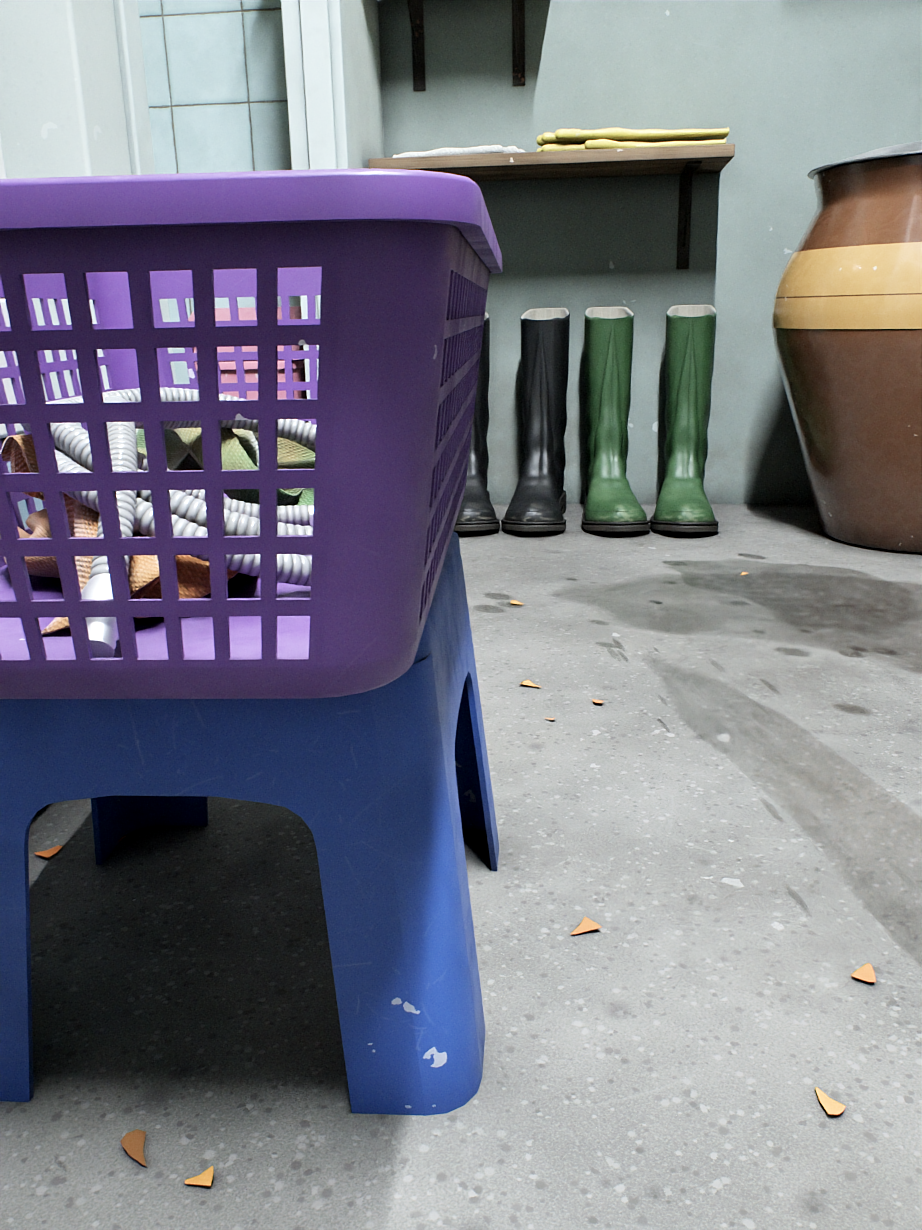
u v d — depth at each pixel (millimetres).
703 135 1681
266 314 304
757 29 1744
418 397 326
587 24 1773
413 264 305
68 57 763
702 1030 542
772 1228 425
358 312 304
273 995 578
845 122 1769
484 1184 449
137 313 306
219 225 295
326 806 461
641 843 733
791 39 1742
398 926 470
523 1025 549
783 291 1558
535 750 892
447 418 410
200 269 300
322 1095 503
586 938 624
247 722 456
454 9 1791
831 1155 461
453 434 487
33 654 356
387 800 459
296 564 451
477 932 632
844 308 1431
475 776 734
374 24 1777
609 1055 526
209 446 322
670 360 1790
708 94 1782
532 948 615
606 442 1811
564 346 1813
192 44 1857
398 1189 448
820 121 1773
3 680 361
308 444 633
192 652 401
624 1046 532
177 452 660
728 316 1883
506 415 1984
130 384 746
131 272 301
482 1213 435
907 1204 435
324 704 452
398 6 1800
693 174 1821
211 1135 479
